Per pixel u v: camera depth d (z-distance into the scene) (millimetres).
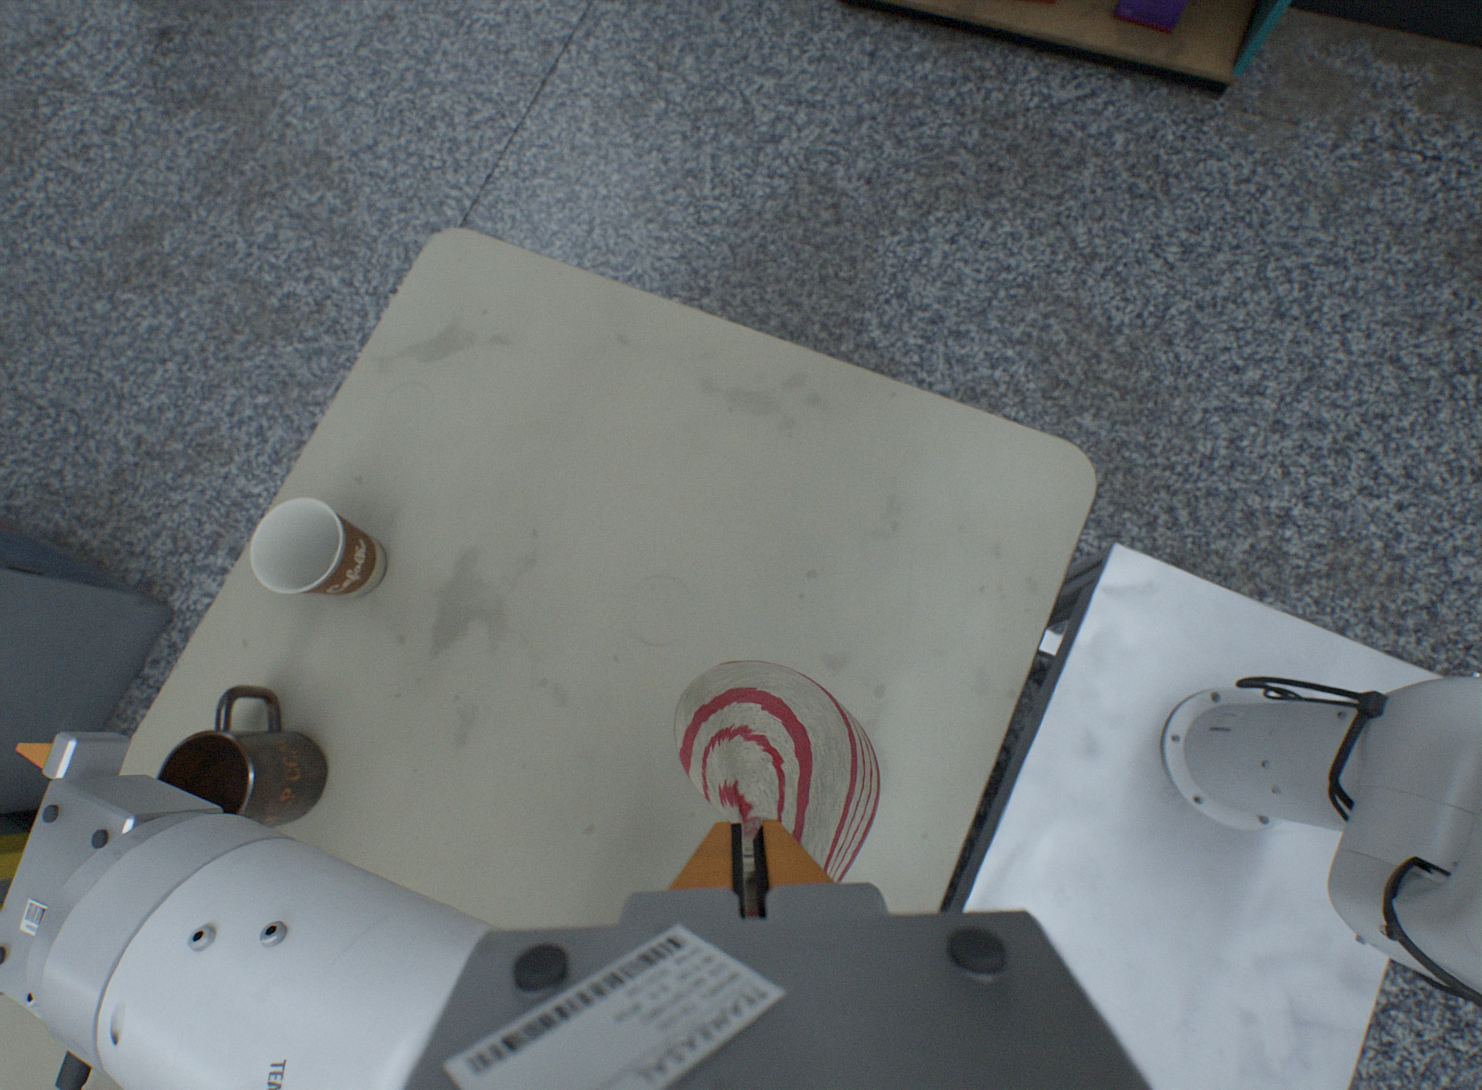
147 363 1703
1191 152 1500
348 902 216
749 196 1608
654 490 678
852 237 1551
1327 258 1409
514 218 1673
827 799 211
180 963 203
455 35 1832
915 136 1593
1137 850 681
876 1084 65
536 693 645
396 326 758
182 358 1694
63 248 1823
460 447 714
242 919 210
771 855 124
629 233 1624
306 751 632
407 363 745
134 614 1454
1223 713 653
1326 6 1521
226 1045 188
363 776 646
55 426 1692
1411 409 1321
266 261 1733
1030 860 690
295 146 1809
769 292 1544
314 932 205
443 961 197
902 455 656
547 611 662
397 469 717
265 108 1853
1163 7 1456
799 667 621
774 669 293
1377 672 692
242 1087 183
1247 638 714
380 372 747
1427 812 409
